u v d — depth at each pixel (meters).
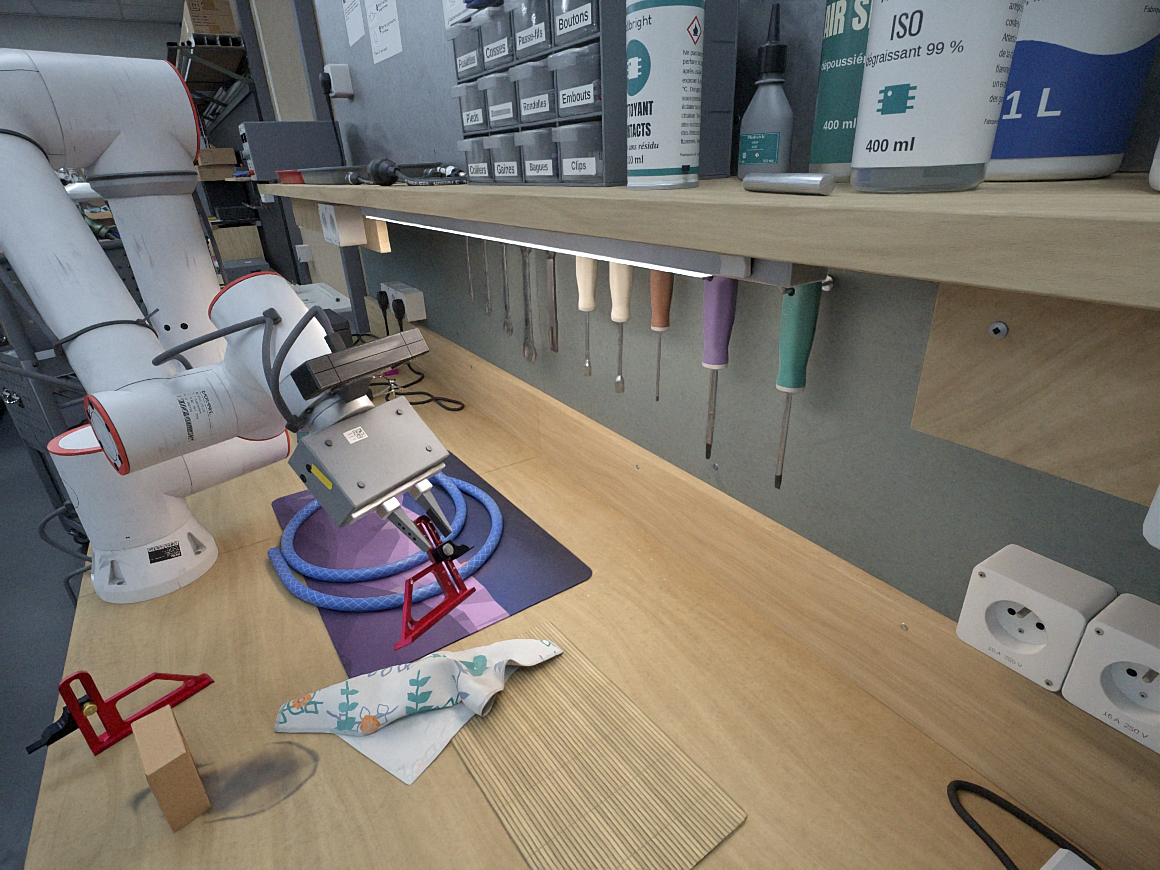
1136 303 0.176
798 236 0.266
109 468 0.741
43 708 1.796
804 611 0.659
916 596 0.557
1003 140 0.323
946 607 0.534
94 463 0.732
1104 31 0.288
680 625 0.713
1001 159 0.326
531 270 1.023
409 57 1.229
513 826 0.503
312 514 0.978
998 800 0.502
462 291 1.313
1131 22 0.286
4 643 2.060
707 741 0.571
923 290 0.480
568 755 0.560
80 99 0.654
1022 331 0.260
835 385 0.572
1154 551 0.398
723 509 0.730
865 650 0.601
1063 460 0.260
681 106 0.403
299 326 0.504
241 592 0.807
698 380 0.736
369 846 0.496
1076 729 0.451
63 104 0.644
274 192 1.520
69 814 0.533
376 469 0.554
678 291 0.725
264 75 3.069
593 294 0.837
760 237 0.284
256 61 3.033
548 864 0.474
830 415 0.586
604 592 0.774
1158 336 0.224
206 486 0.848
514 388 1.166
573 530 0.907
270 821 0.519
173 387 0.581
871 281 0.515
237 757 0.578
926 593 0.548
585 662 0.663
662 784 0.531
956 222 0.211
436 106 1.179
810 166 0.422
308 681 0.660
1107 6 0.285
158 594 0.804
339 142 1.659
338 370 0.498
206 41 2.916
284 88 2.769
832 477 0.603
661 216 0.338
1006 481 0.465
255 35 2.997
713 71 0.522
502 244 1.019
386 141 1.482
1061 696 0.456
